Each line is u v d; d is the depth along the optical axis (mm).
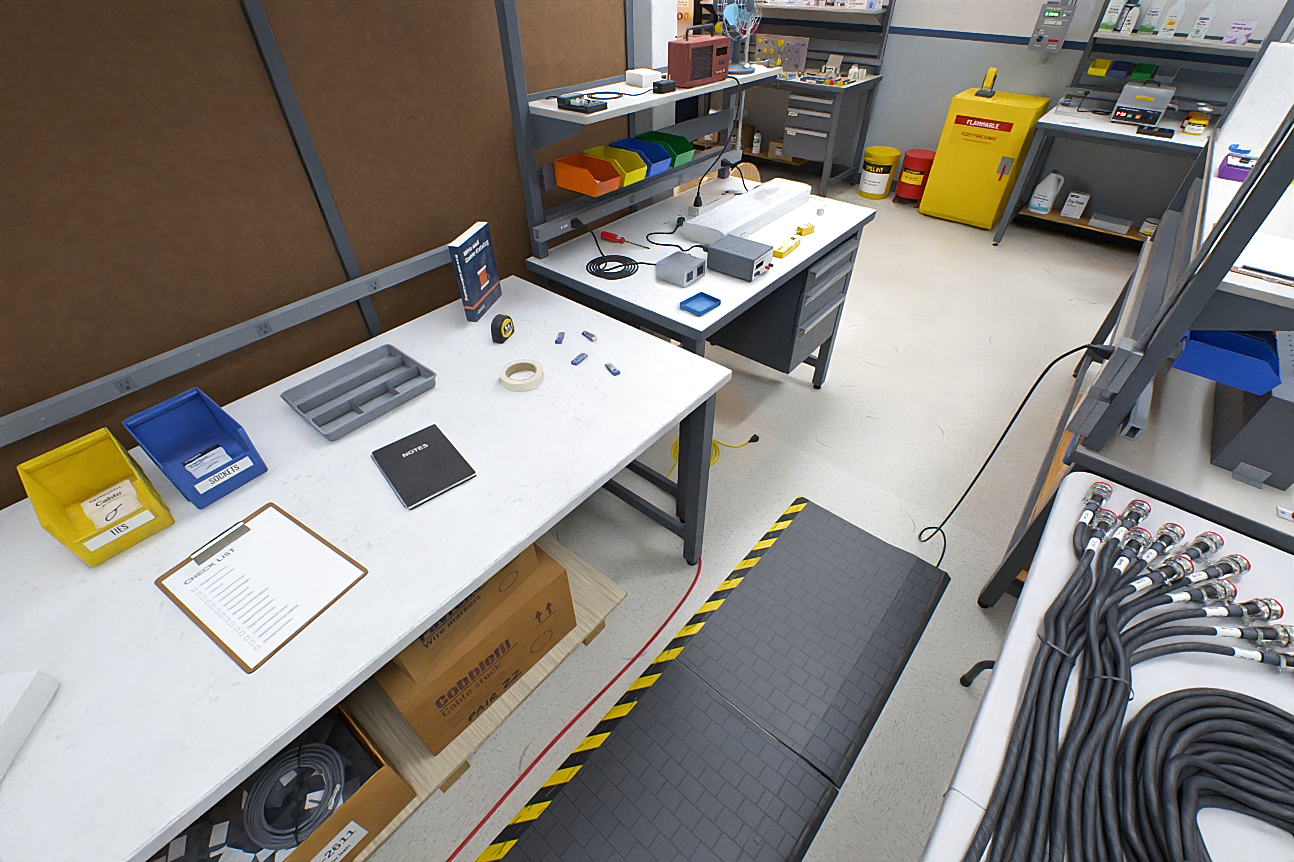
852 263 2296
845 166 5172
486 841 1384
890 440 2509
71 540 988
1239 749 844
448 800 1452
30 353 1088
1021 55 3990
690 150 1927
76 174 1033
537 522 1069
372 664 864
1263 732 861
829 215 2169
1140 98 3402
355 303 1572
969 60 4202
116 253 1128
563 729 1579
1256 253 1181
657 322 1614
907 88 4564
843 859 1351
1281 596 1063
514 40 1466
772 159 5318
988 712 909
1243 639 997
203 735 776
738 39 1941
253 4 1119
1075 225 4061
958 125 4071
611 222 2123
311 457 1209
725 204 2260
